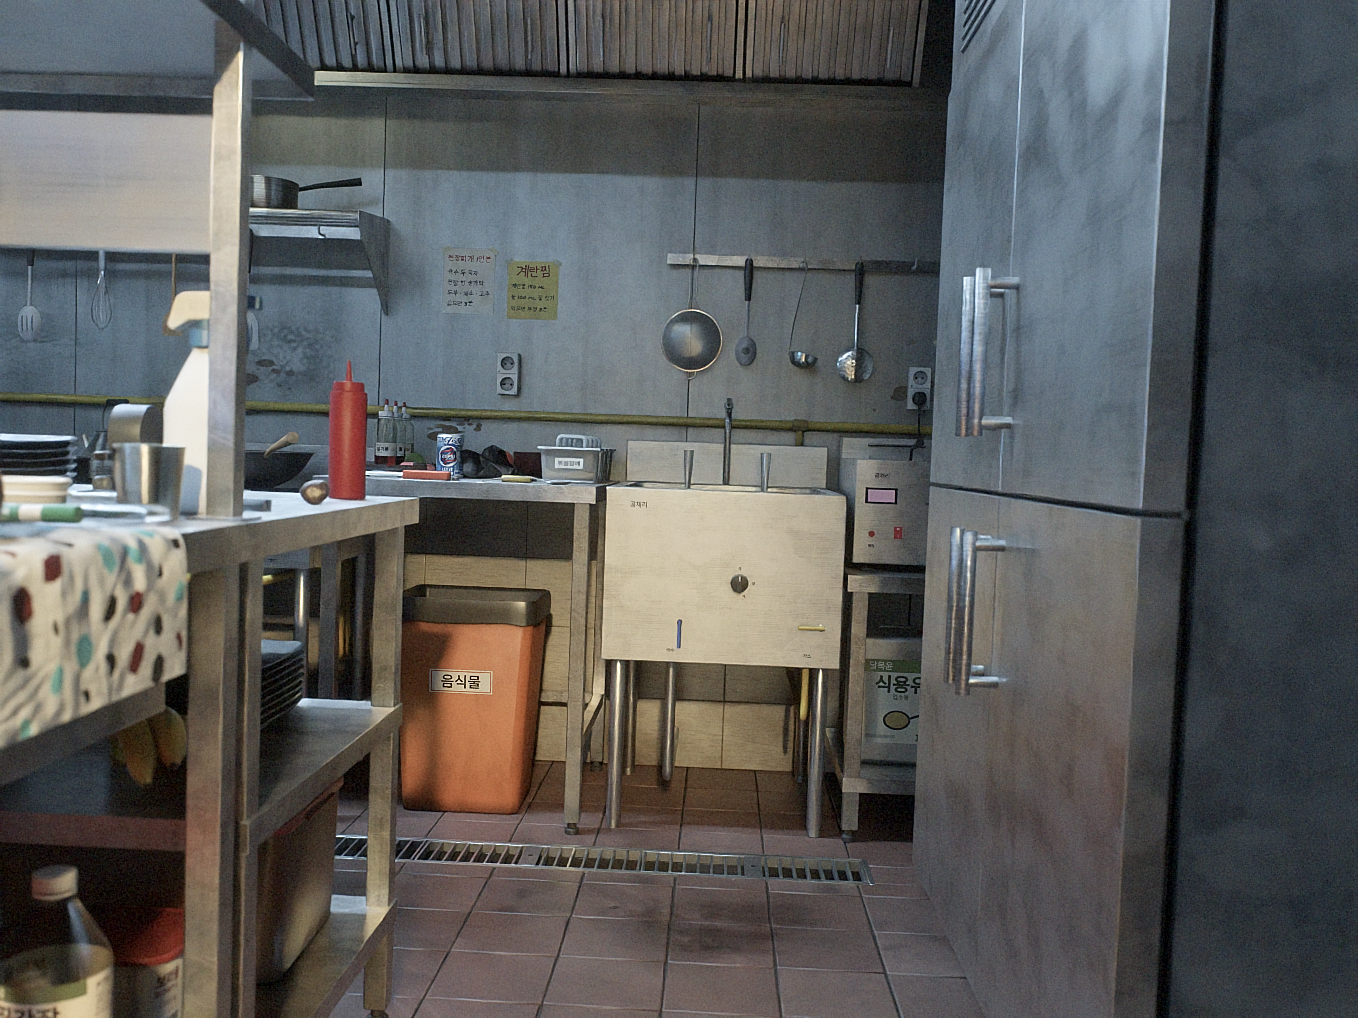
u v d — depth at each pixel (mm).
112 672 993
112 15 1293
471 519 3745
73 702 935
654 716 3753
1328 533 1235
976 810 1942
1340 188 1218
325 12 3541
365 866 2778
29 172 1314
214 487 1318
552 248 3696
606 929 2464
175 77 1510
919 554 3122
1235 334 1229
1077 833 1409
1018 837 1674
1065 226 1559
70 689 930
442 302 3716
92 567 960
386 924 1974
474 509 3743
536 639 3260
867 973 2301
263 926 1687
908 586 3017
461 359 3722
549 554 3741
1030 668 1646
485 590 3442
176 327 1379
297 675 1948
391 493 3002
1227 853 1254
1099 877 1324
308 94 1487
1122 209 1335
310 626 3779
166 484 1268
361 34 3570
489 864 2818
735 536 3027
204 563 1189
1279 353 1228
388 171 3703
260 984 1698
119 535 1029
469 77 3582
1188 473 1249
